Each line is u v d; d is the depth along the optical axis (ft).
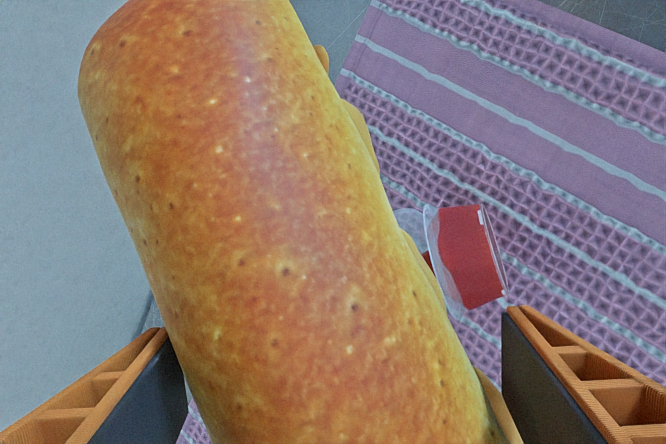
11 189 1.091
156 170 0.293
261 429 0.266
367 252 0.295
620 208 0.928
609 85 0.923
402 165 1.127
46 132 1.083
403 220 1.134
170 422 0.322
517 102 1.002
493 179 1.034
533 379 0.281
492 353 1.058
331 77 1.211
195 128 0.292
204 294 0.279
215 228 0.279
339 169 0.312
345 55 1.189
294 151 0.300
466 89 1.048
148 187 0.296
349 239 0.293
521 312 0.326
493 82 1.021
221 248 0.276
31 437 0.246
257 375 0.266
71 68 1.051
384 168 1.148
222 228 0.278
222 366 0.274
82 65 0.343
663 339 0.909
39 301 1.300
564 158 0.967
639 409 0.241
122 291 1.505
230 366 0.272
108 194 1.286
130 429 0.267
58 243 1.251
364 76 1.157
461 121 1.057
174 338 0.300
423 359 0.286
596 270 0.954
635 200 0.916
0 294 1.205
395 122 1.128
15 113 1.016
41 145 1.090
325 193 0.299
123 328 1.594
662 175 0.893
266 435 0.265
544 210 0.991
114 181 0.318
